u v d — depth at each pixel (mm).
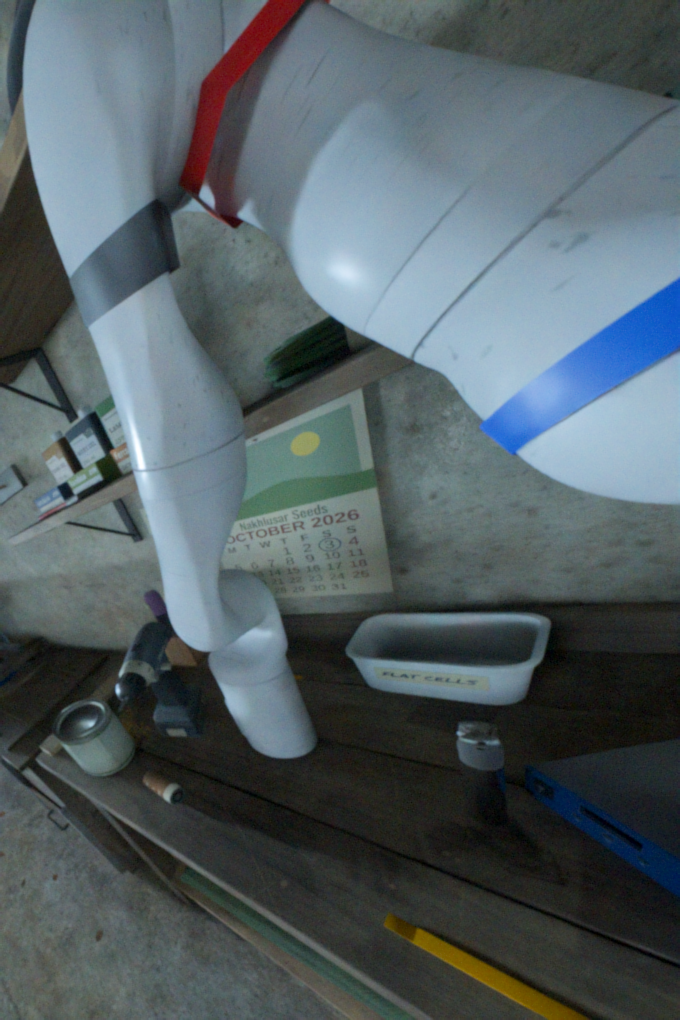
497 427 141
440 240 124
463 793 365
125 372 244
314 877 366
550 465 133
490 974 264
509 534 410
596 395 114
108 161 169
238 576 398
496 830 330
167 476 281
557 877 289
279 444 494
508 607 456
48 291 480
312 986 659
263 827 431
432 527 450
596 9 224
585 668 407
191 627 405
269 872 389
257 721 471
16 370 669
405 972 286
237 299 423
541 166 107
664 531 340
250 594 385
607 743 343
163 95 157
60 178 187
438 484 420
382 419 413
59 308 539
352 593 569
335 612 614
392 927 308
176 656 799
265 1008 777
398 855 349
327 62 143
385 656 551
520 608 444
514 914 284
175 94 159
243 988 820
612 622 391
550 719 382
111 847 1105
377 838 368
